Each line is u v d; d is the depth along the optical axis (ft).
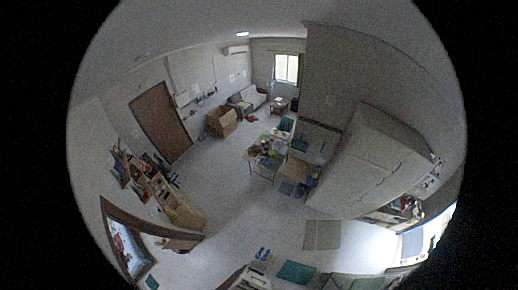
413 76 1.361
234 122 11.877
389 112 2.633
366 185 3.214
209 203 6.941
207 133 12.091
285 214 6.557
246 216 6.480
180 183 7.802
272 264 4.215
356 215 4.738
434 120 1.214
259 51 12.406
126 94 3.776
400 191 2.323
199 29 2.387
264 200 7.286
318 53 2.950
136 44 0.947
